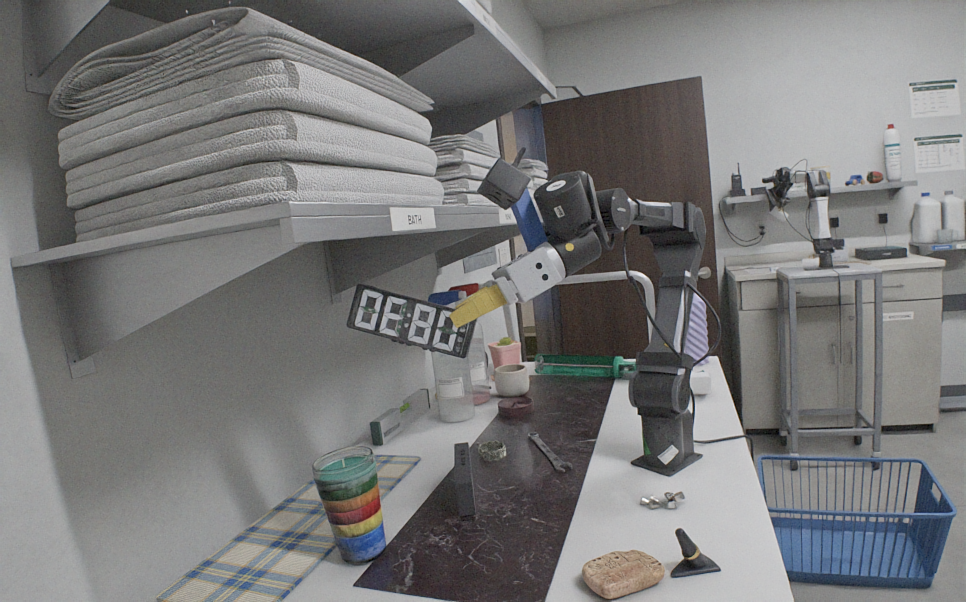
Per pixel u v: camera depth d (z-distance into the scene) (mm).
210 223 426
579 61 3410
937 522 1614
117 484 640
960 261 2856
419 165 675
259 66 446
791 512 1686
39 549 535
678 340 861
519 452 981
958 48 2667
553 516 749
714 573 582
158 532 688
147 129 482
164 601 625
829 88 2958
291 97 449
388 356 1312
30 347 552
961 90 2704
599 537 688
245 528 811
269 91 442
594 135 3029
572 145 3079
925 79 2766
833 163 3020
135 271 545
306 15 802
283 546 742
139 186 502
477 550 689
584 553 658
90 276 573
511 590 600
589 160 3061
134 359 680
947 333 2939
